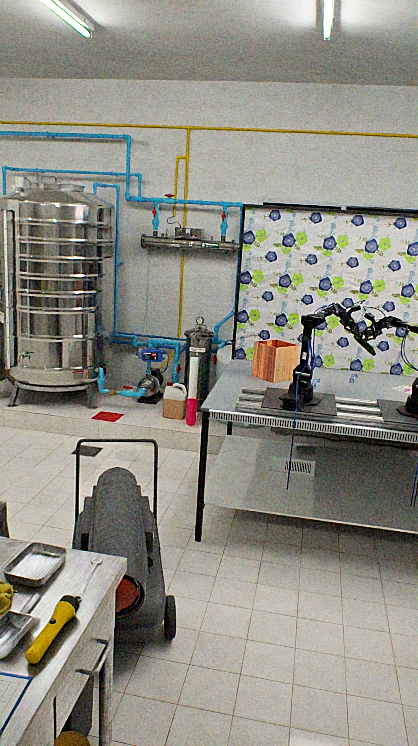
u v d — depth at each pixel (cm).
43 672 112.2
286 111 472.8
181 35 363.5
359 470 372.2
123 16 334.5
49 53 422.1
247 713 208.8
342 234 377.2
